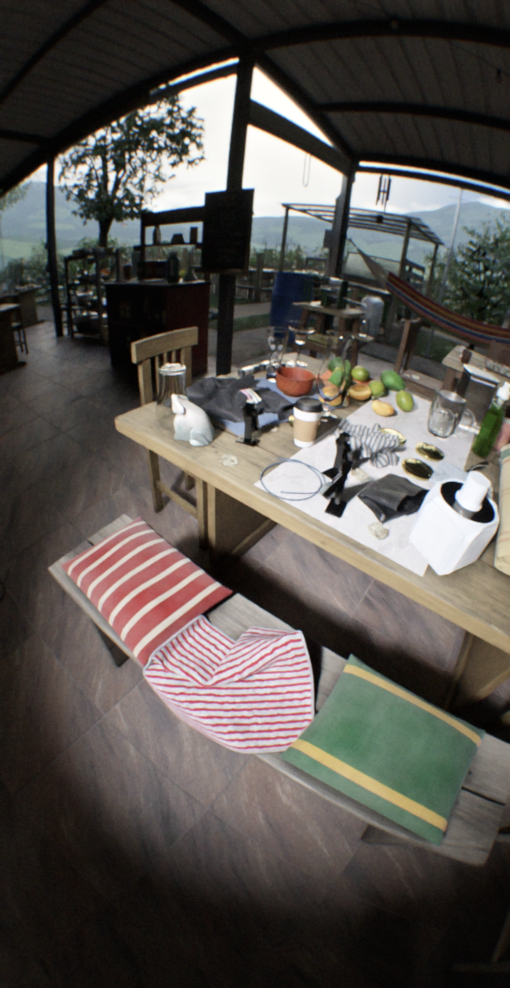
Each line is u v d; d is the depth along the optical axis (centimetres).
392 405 98.7
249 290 740.3
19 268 929.4
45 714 91.7
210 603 79.6
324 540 60.8
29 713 90.4
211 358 365.0
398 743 53.2
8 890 41.5
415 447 85.9
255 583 145.1
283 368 104.5
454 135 168.0
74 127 216.5
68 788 74.8
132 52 106.8
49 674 103.1
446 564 52.0
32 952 26.5
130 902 50.7
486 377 88.3
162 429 82.6
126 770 83.5
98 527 161.0
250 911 53.1
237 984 32.3
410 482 68.6
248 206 197.6
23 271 921.7
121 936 40.9
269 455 77.1
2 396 278.1
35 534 152.6
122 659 110.0
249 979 34.0
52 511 166.0
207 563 141.5
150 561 82.7
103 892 51.4
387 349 490.9
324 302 295.0
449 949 34.3
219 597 81.2
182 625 74.4
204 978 33.2
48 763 79.3
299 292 396.5
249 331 480.4
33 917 37.3
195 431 76.0
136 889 54.5
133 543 86.0
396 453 83.2
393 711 58.1
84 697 99.6
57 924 38.2
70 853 58.6
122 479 190.8
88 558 82.9
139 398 274.6
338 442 67.7
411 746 52.6
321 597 142.0
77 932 38.1
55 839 60.8
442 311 330.6
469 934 37.0
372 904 53.4
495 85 78.8
